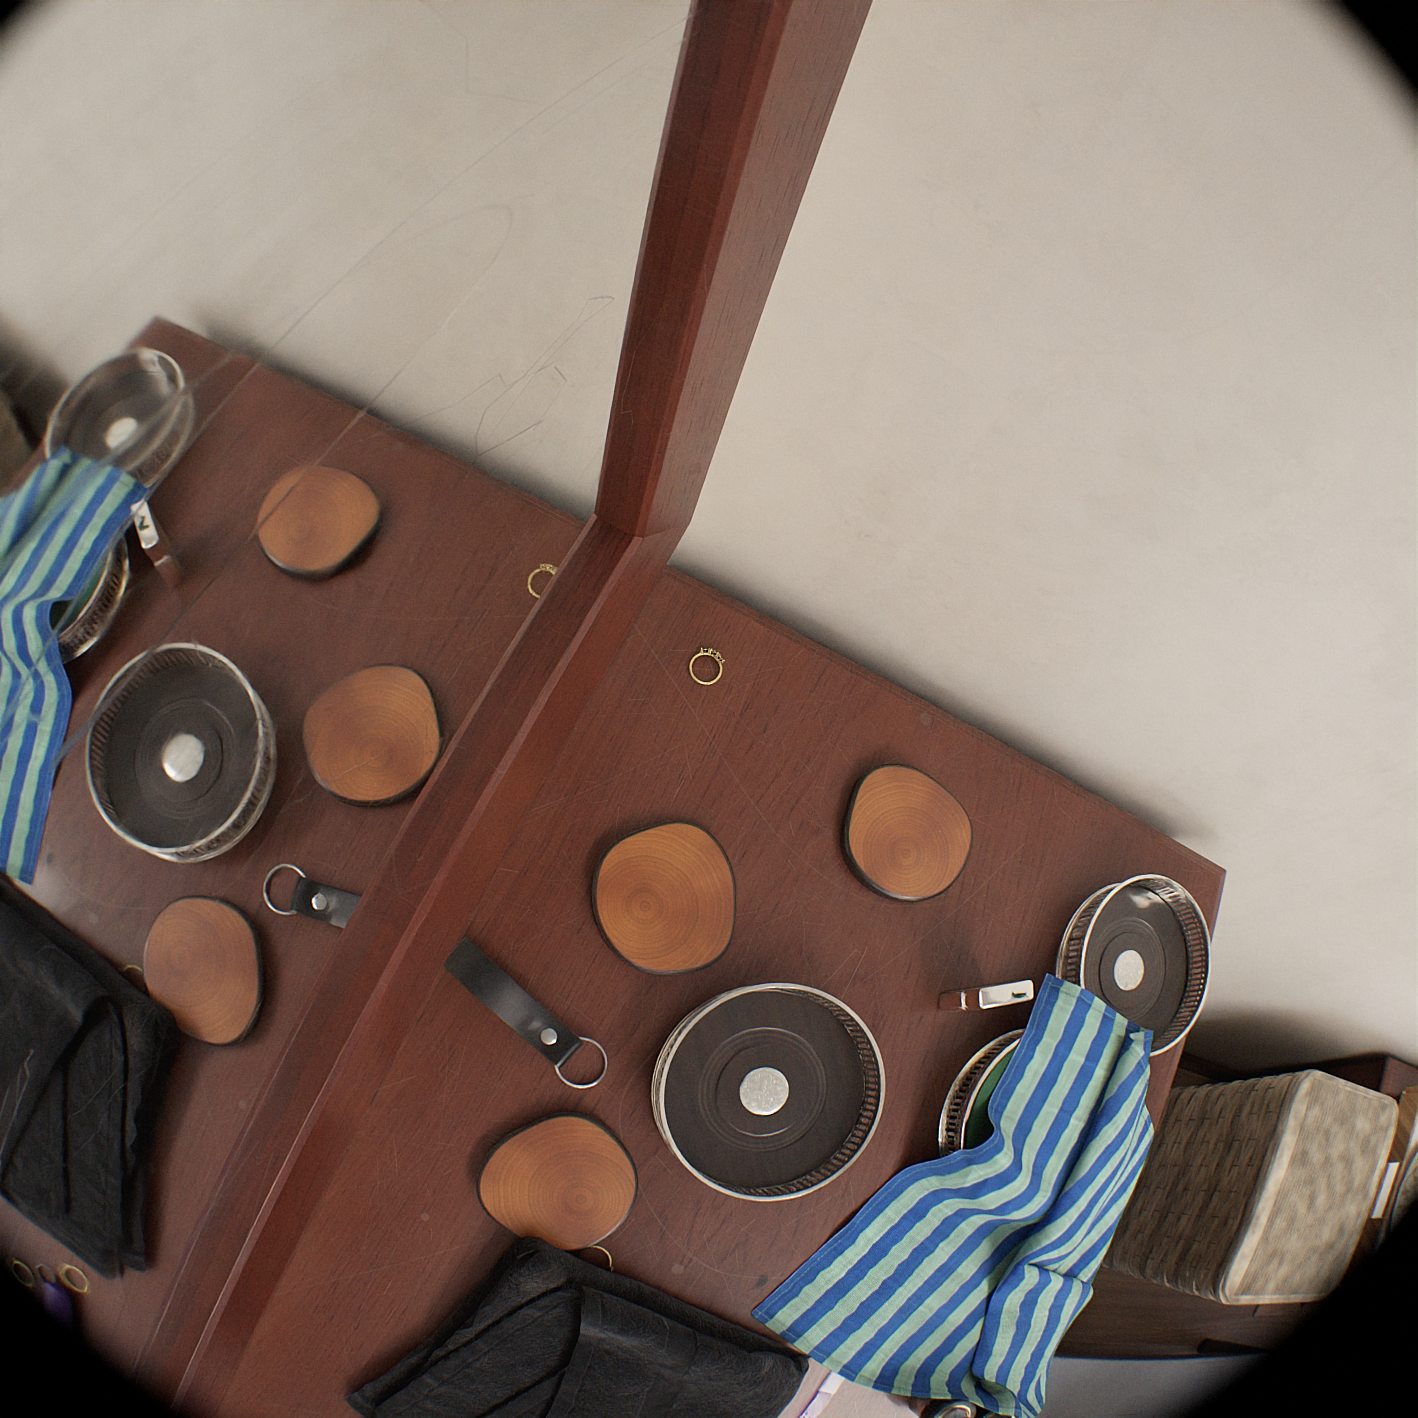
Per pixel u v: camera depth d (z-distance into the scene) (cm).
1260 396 29.4
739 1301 38.5
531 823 48.8
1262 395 29.3
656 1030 45.1
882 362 39.8
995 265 32.0
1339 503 30.7
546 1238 37.9
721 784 51.7
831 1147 42.8
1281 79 17.7
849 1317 38.4
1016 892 51.9
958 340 36.4
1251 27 16.8
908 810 51.9
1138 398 33.6
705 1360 33.0
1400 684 35.9
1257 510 34.3
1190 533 38.0
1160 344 30.6
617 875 47.4
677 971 45.7
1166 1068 48.0
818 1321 38.2
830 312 38.6
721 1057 44.4
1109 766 58.8
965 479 43.6
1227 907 67.8
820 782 52.8
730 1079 43.8
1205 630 42.7
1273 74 17.8
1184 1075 121.5
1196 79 20.0
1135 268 28.4
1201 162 22.8
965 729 56.4
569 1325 34.9
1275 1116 68.5
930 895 49.9
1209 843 60.4
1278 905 62.8
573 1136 40.8
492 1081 42.3
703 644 55.3
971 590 50.8
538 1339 34.2
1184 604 42.1
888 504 48.1
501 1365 32.9
